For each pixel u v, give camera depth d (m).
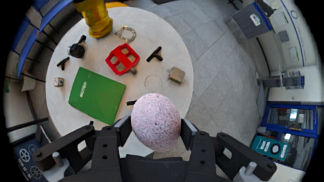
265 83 1.738
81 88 0.238
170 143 0.088
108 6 0.353
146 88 0.315
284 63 1.267
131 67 0.280
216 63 1.073
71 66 0.229
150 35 0.318
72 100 0.225
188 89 0.359
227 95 1.127
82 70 0.237
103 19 0.186
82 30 0.231
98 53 0.264
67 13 0.391
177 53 0.348
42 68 0.418
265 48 1.843
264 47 1.860
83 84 0.240
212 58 1.055
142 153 0.307
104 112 0.263
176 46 0.347
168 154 0.881
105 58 0.273
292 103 0.821
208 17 1.097
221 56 1.113
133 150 0.298
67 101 0.226
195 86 0.968
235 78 1.202
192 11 1.006
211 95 1.033
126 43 0.269
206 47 1.033
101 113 0.260
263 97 1.736
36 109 0.374
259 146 1.284
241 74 1.273
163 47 0.332
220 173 1.181
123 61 0.268
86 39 0.243
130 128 0.101
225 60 1.137
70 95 0.222
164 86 0.332
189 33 0.966
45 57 0.424
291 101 0.854
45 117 0.452
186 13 0.971
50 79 0.189
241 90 1.257
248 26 0.883
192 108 0.956
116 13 0.272
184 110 0.353
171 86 0.339
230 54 1.190
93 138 0.052
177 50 0.348
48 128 0.460
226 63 1.141
